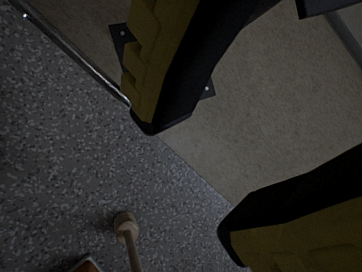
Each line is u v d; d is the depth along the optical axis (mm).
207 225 250
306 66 1503
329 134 1574
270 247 53
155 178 230
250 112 1351
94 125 211
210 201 252
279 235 50
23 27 193
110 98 215
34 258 195
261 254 57
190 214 243
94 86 211
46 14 988
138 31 58
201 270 247
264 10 514
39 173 195
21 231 191
